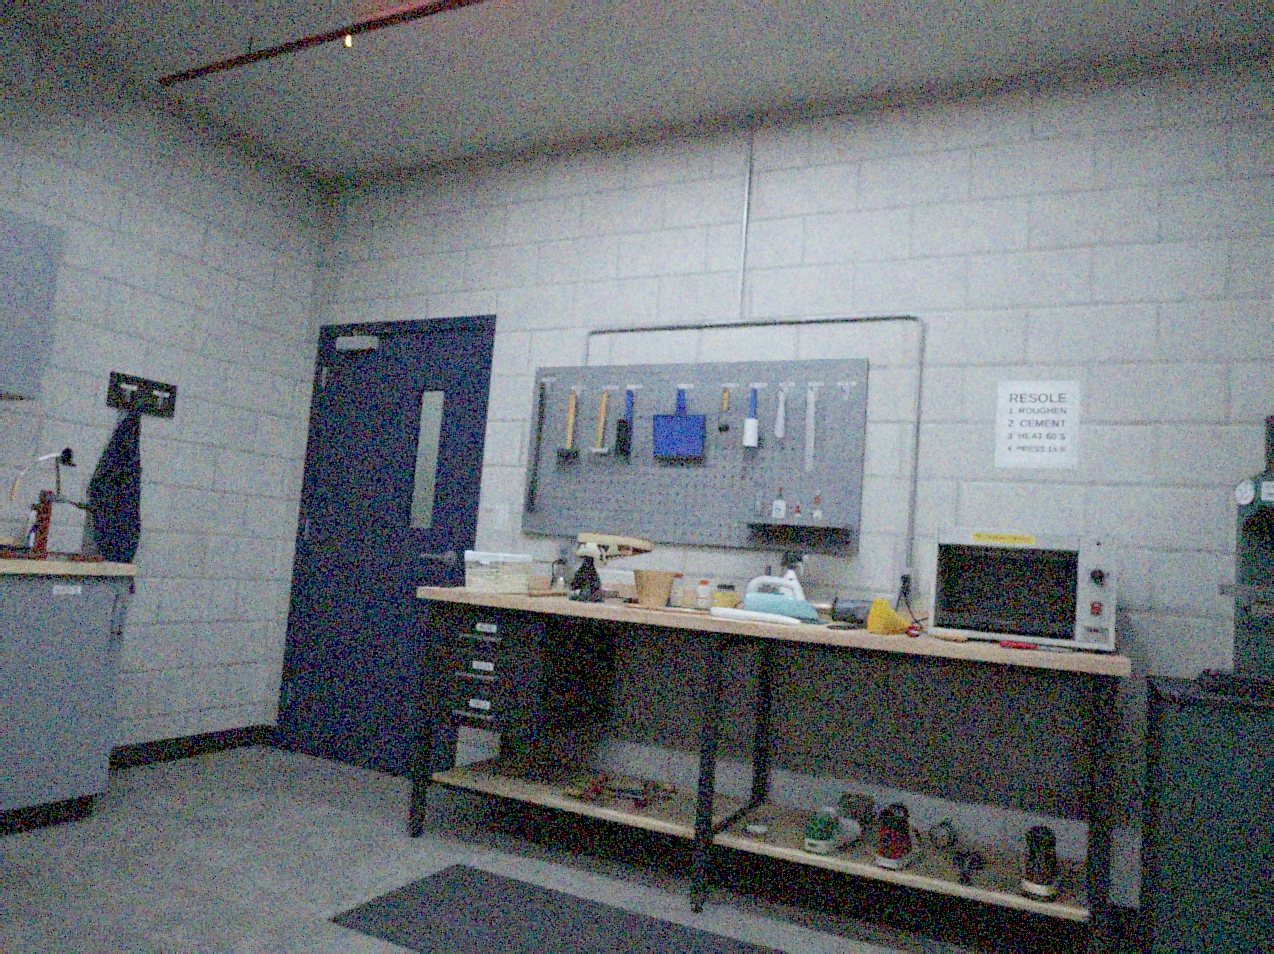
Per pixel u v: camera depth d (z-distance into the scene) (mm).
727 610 2811
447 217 4226
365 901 2578
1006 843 2887
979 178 3168
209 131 3993
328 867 2819
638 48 3195
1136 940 2691
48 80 3341
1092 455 2908
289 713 4308
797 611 2918
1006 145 3139
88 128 3492
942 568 2757
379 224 4414
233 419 4171
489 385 3992
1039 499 2964
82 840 2845
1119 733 2783
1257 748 2191
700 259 3616
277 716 4324
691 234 3647
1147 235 2908
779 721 3261
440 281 4199
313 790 3657
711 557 3450
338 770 4005
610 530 3631
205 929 2299
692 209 3658
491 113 3765
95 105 3513
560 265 3911
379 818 3365
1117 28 2836
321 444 4414
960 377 3120
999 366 3067
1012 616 2847
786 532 3310
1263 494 2381
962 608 2916
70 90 3419
